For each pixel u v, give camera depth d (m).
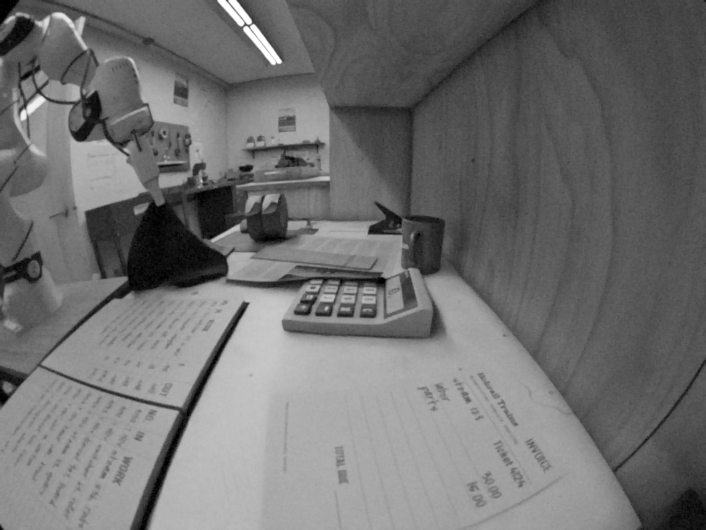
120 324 0.257
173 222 0.391
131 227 1.537
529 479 0.117
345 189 0.865
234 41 1.958
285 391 0.210
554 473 0.114
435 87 0.511
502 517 0.097
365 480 0.135
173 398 0.170
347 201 0.882
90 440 0.100
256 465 0.140
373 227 0.693
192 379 0.195
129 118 0.234
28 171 0.183
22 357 0.148
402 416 0.186
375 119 0.768
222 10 1.247
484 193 0.358
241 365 0.237
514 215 0.283
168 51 1.650
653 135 0.078
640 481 0.065
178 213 2.800
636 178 0.104
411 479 0.134
